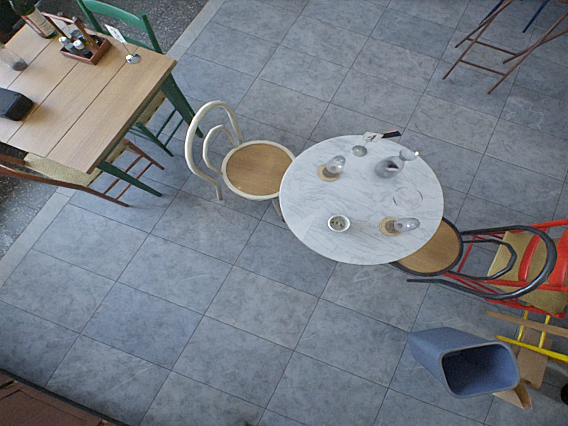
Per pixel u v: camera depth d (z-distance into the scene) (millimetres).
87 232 1762
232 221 1814
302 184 1097
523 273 1156
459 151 1996
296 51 2145
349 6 2266
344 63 2135
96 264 1718
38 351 1592
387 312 1716
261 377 1605
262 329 1665
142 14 1128
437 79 2132
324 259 1777
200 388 1580
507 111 2088
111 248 1744
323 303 1714
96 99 1151
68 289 1678
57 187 1823
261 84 2065
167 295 1690
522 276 1156
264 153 1442
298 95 2055
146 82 1179
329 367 1631
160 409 1549
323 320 1690
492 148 2010
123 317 1653
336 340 1667
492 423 1592
